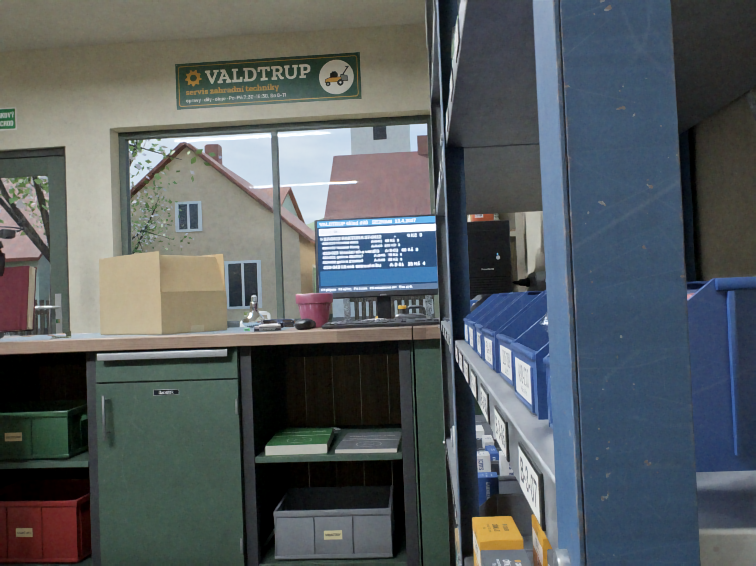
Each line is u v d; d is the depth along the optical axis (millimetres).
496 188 1680
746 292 273
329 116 4490
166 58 4537
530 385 423
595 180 209
